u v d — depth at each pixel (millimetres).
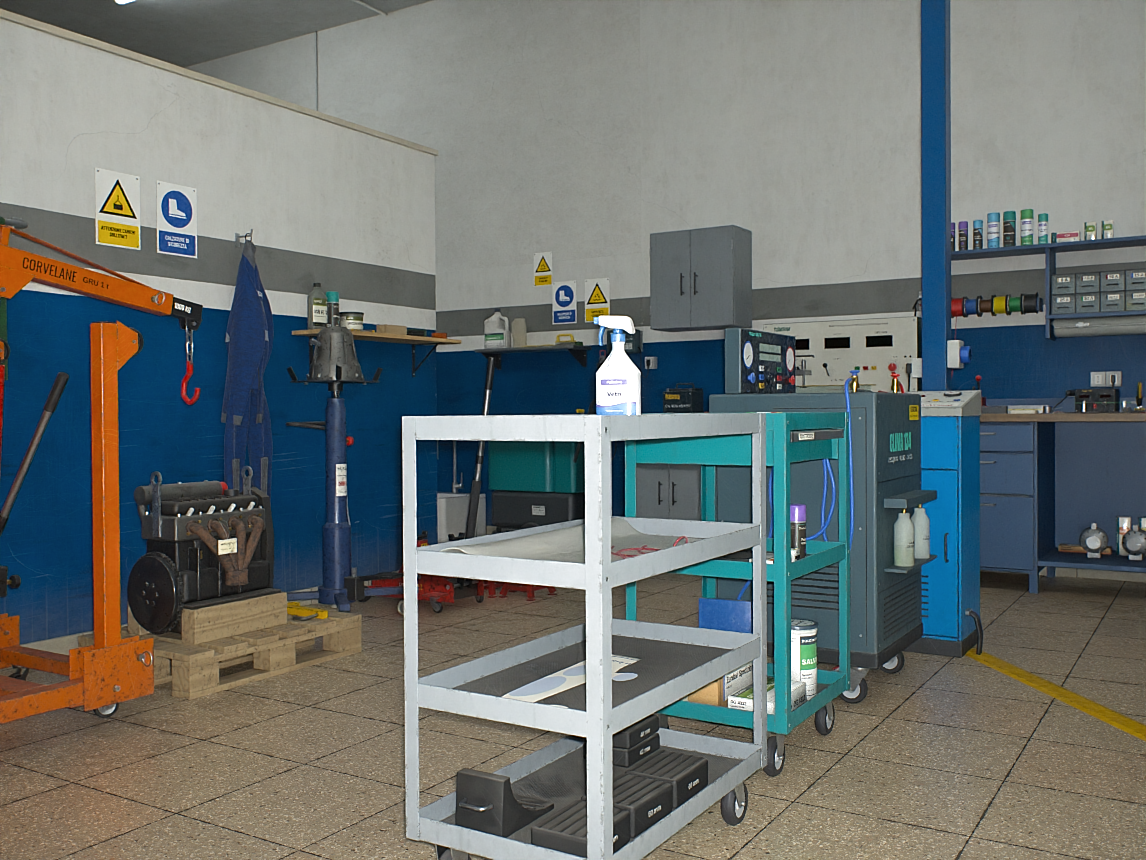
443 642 4263
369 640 4310
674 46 7031
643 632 2531
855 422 3262
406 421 1969
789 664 2609
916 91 6208
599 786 1759
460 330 8006
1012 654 3987
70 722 3190
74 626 4093
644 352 7181
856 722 3135
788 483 2603
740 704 2681
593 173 7373
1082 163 5749
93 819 2424
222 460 4693
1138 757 2804
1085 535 5380
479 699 1893
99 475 3088
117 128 4250
